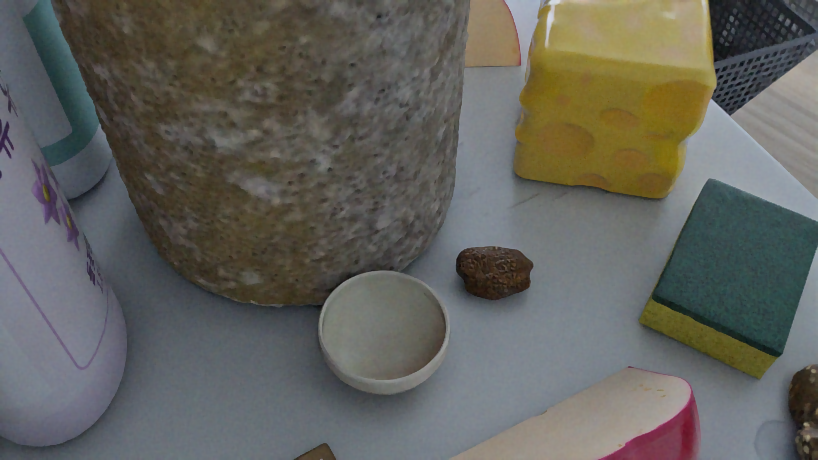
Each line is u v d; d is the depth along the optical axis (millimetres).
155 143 346
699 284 412
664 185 481
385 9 299
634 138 456
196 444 387
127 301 441
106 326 380
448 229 477
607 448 331
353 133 341
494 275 432
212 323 432
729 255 424
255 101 311
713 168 512
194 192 363
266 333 428
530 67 441
